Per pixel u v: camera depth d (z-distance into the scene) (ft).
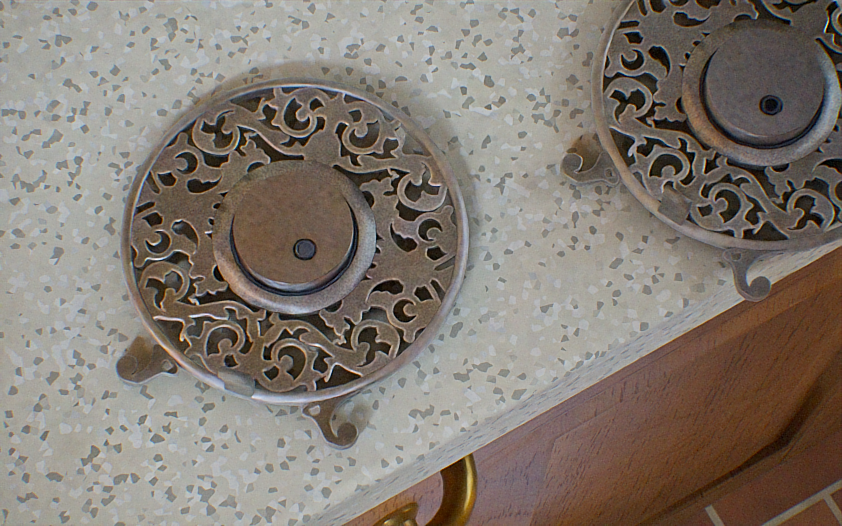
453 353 1.912
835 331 3.368
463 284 1.932
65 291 1.926
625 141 1.977
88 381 1.901
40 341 1.912
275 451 1.883
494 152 1.972
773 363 3.294
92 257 1.936
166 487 1.872
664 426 3.272
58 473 1.875
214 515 1.864
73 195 1.955
